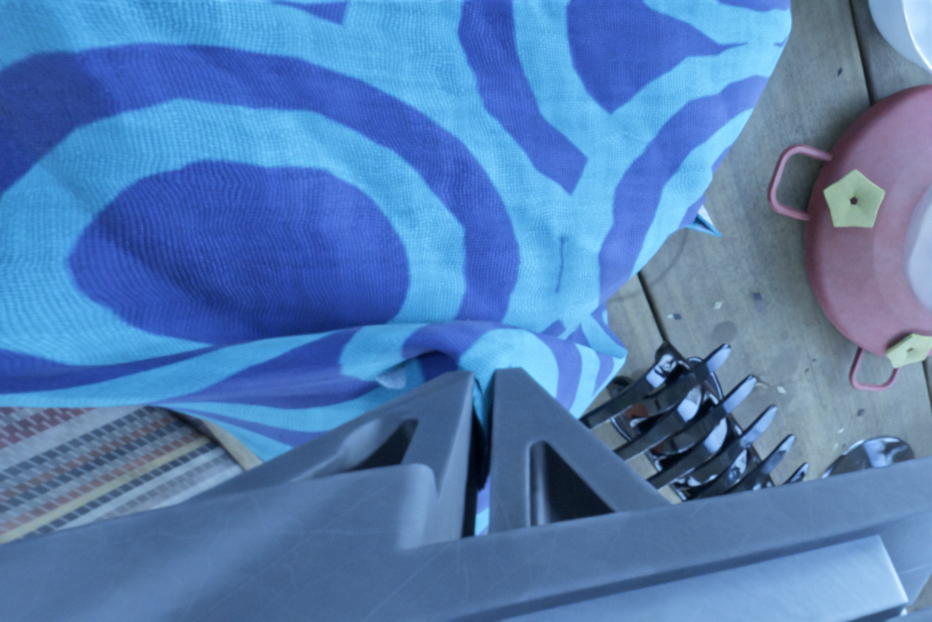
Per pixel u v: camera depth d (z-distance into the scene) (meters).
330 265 0.102
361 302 0.106
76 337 0.089
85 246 0.088
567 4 0.119
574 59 0.121
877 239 0.297
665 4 0.127
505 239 0.117
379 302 0.107
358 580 0.051
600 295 0.135
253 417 0.103
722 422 0.239
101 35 0.085
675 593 0.059
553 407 0.099
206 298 0.096
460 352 0.100
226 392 0.090
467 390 0.093
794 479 0.263
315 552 0.052
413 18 0.104
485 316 0.119
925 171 0.302
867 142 0.295
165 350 0.094
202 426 0.784
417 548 0.054
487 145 0.114
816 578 0.065
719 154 0.150
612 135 0.126
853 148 0.294
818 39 0.293
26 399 0.084
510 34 0.114
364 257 0.104
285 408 0.101
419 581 0.052
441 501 0.066
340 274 0.103
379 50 0.102
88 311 0.090
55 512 0.734
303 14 0.095
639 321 0.272
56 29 0.084
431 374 0.104
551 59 0.119
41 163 0.086
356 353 0.094
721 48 0.137
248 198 0.094
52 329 0.088
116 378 0.085
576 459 0.092
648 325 0.275
